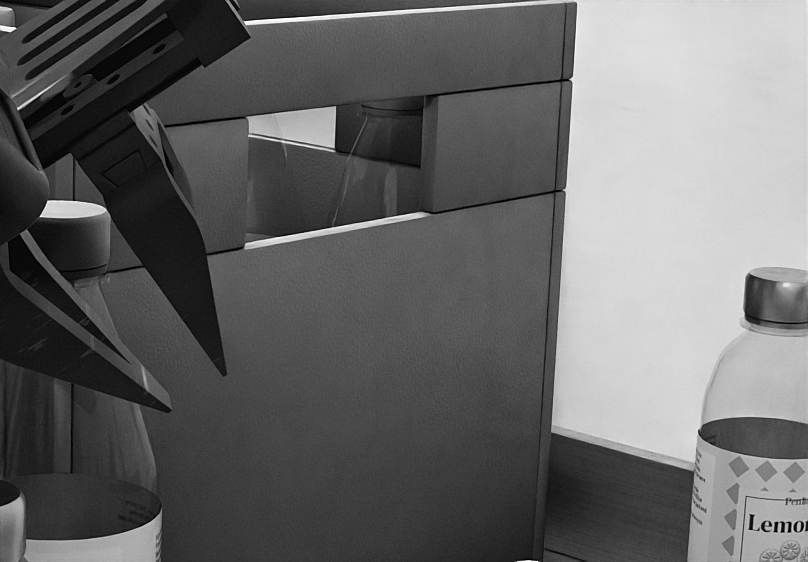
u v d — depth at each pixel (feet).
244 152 2.604
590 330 3.375
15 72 1.883
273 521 2.770
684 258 3.238
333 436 2.832
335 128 3.387
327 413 2.814
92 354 1.983
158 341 2.551
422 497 3.005
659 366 3.298
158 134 1.967
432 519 3.033
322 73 2.686
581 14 3.297
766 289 2.741
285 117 3.744
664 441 3.312
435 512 3.035
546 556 3.369
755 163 3.132
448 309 2.972
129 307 2.504
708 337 3.231
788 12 3.058
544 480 3.231
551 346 3.180
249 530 2.738
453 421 3.028
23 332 1.932
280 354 2.722
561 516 3.367
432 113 2.882
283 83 2.635
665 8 3.195
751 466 2.745
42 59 1.869
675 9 3.183
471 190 2.963
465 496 3.083
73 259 2.120
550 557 3.366
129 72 1.870
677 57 3.194
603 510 3.311
